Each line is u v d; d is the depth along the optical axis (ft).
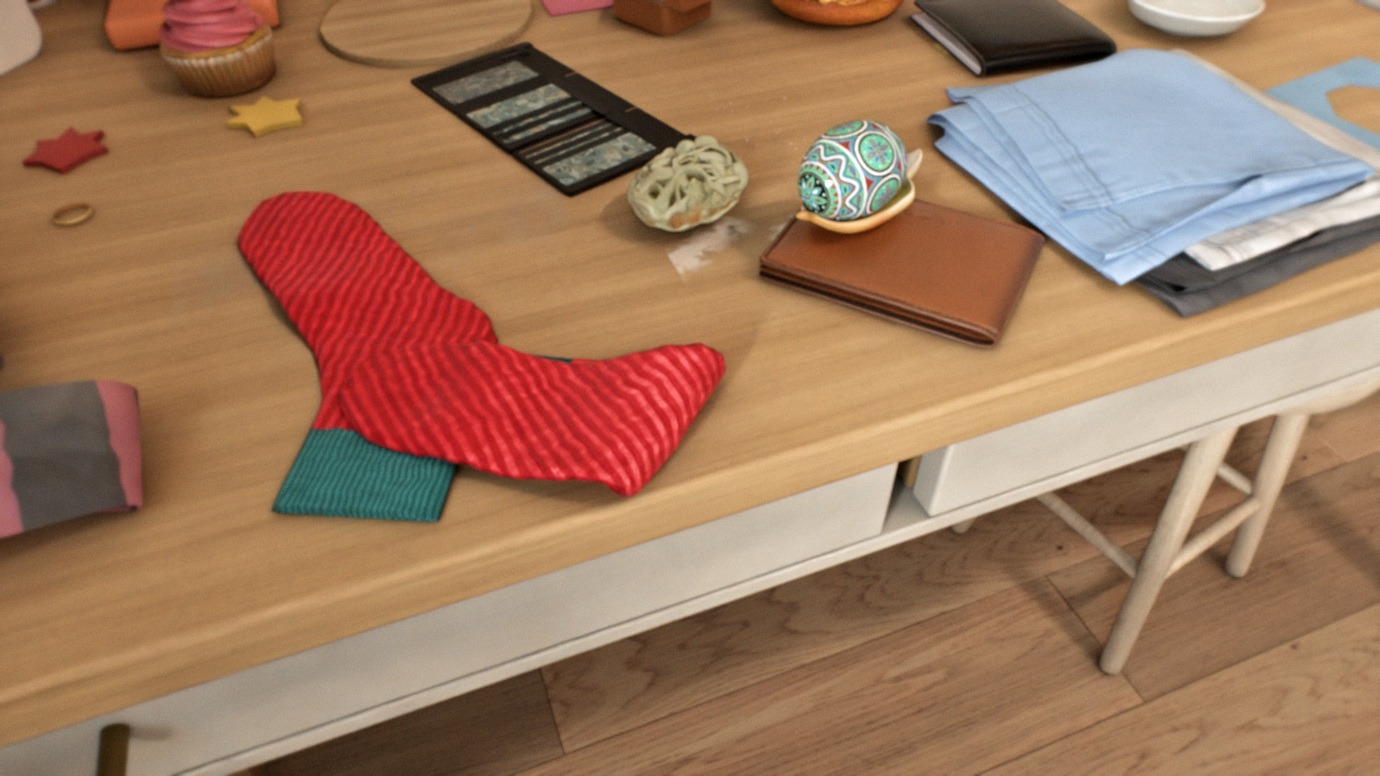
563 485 1.091
